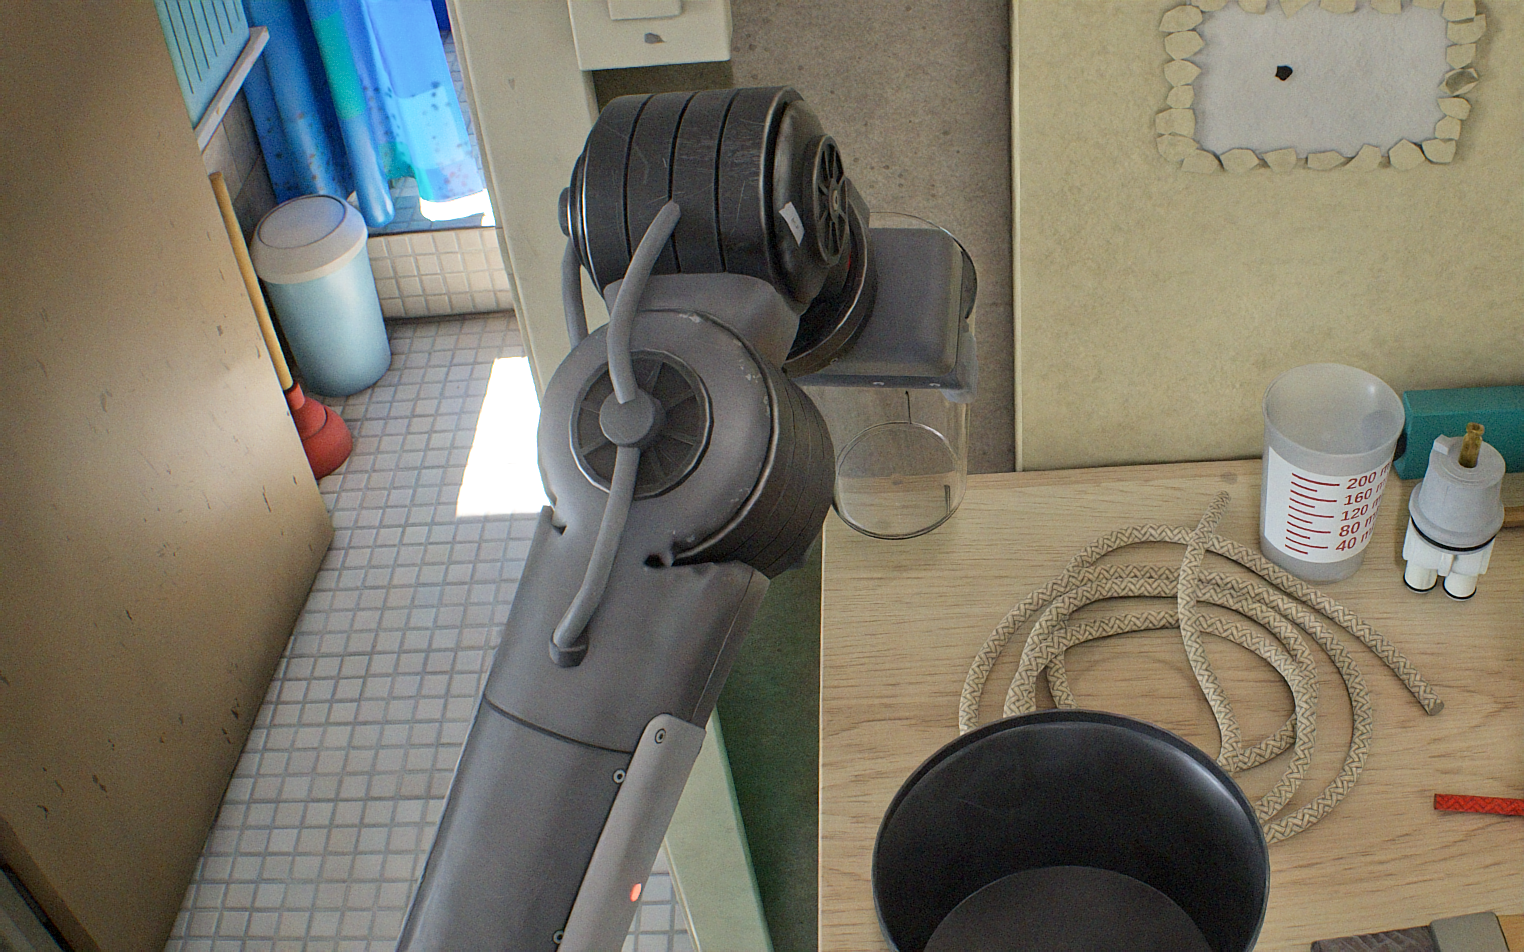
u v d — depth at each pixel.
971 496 0.941
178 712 1.692
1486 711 0.831
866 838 0.771
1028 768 0.712
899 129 0.889
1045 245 0.860
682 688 0.436
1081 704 0.833
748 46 0.844
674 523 0.423
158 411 1.644
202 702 1.748
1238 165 0.834
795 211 0.454
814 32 0.843
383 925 1.687
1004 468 1.065
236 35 1.859
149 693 1.629
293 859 1.744
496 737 0.419
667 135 0.450
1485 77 0.813
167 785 1.663
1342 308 0.906
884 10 0.839
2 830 1.364
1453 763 0.807
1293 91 0.809
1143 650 0.859
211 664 1.771
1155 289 0.886
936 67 0.865
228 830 1.766
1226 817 0.679
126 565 1.583
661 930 1.703
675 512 0.423
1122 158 0.828
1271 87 0.806
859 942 0.729
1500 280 0.903
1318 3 0.776
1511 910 0.744
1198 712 0.830
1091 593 0.867
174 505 1.684
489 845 0.412
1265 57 0.794
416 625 2.007
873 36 0.849
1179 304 0.894
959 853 0.723
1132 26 0.777
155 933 1.621
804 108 0.468
